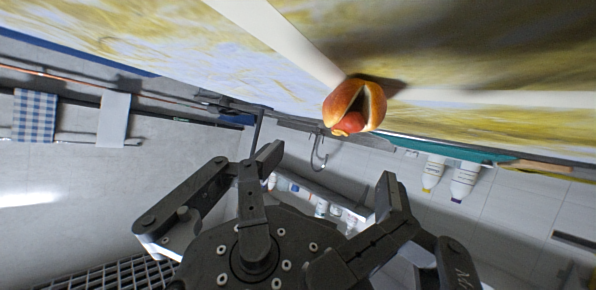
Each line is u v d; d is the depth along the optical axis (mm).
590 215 684
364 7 70
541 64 80
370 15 74
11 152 1188
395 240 77
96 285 1703
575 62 74
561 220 725
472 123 212
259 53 145
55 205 1387
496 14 60
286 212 86
